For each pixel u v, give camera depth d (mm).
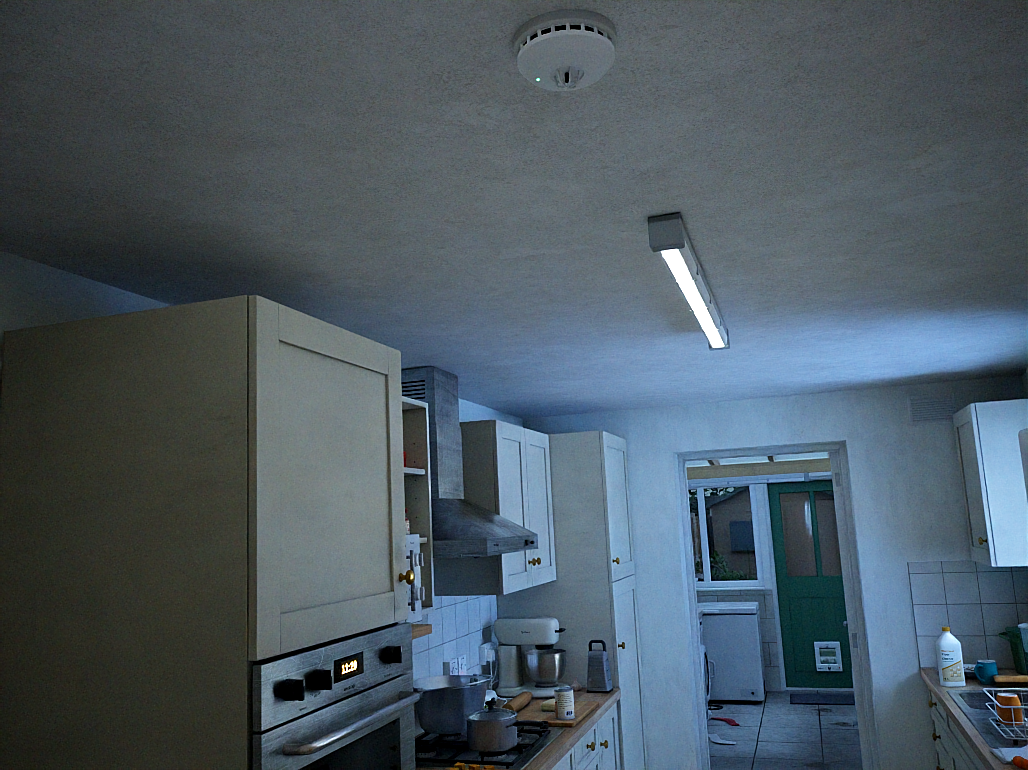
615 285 2252
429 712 3133
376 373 1994
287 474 1608
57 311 1885
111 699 1537
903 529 4319
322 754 1601
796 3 1035
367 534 1880
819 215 1789
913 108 1325
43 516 1643
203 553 1516
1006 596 4129
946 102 1310
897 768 4187
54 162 1369
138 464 1587
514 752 2992
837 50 1146
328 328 1788
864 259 2123
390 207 1630
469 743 2897
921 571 4261
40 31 1019
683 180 1566
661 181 1566
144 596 1544
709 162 1492
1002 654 4103
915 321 2875
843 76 1216
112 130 1272
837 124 1368
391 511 1986
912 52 1160
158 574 1541
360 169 1451
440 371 3307
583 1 1011
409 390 3269
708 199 1667
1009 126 1405
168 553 1540
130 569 1562
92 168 1398
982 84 1259
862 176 1588
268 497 1530
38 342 1706
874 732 4400
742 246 1973
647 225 1799
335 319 2471
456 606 3827
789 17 1064
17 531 1659
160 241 1755
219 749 1454
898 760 4190
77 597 1592
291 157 1392
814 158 1496
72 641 1582
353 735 1713
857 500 4405
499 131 1335
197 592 1509
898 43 1136
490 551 2925
